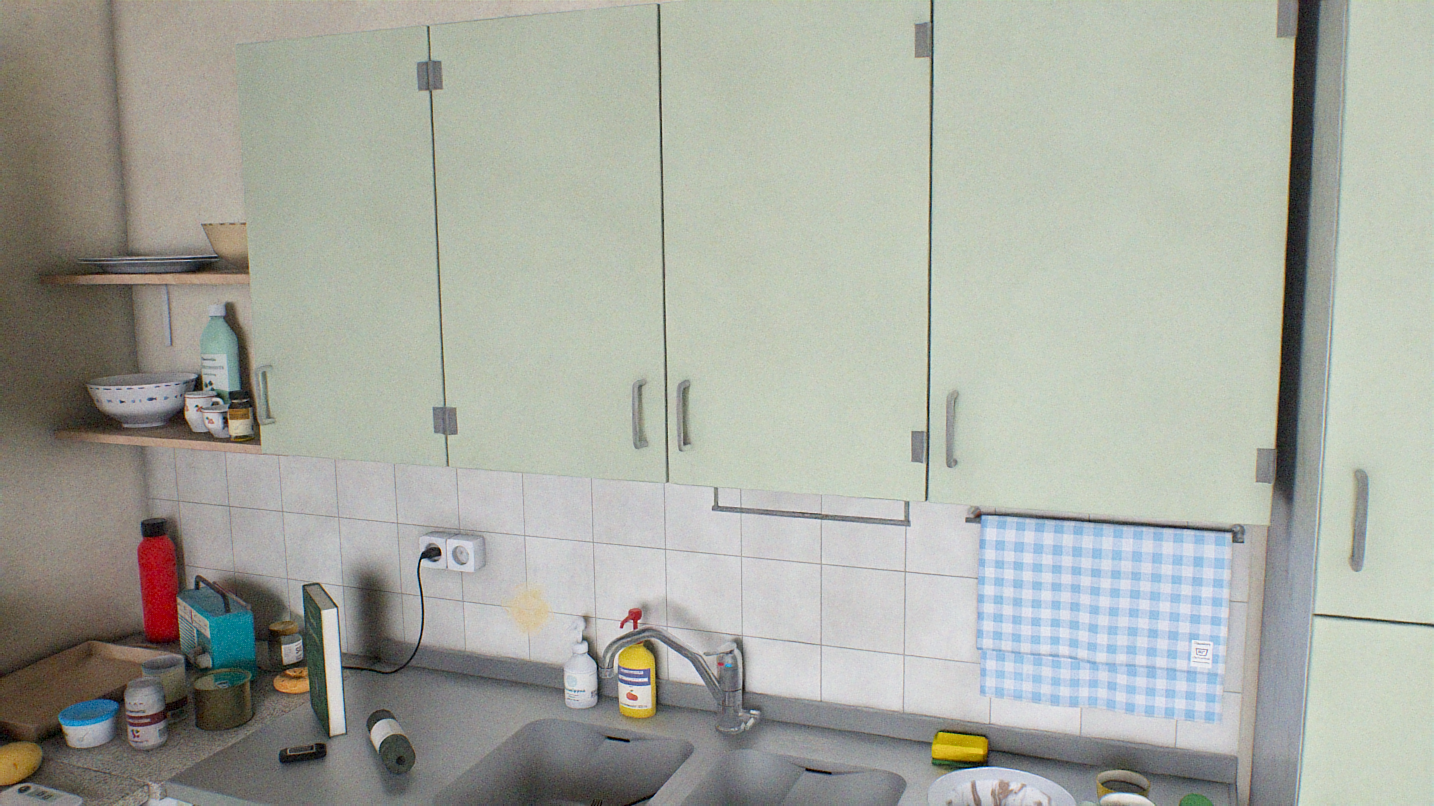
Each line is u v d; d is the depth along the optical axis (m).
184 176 2.464
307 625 2.148
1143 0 1.450
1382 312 1.173
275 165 1.976
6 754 1.861
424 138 1.861
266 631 2.550
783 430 1.707
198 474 2.559
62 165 2.382
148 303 2.551
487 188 1.831
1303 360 1.415
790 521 2.060
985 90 1.536
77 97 2.407
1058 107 1.505
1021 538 1.834
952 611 1.975
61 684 2.290
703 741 2.029
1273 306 1.445
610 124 1.739
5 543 2.293
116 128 2.504
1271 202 1.429
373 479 2.382
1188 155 1.456
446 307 1.890
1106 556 1.785
